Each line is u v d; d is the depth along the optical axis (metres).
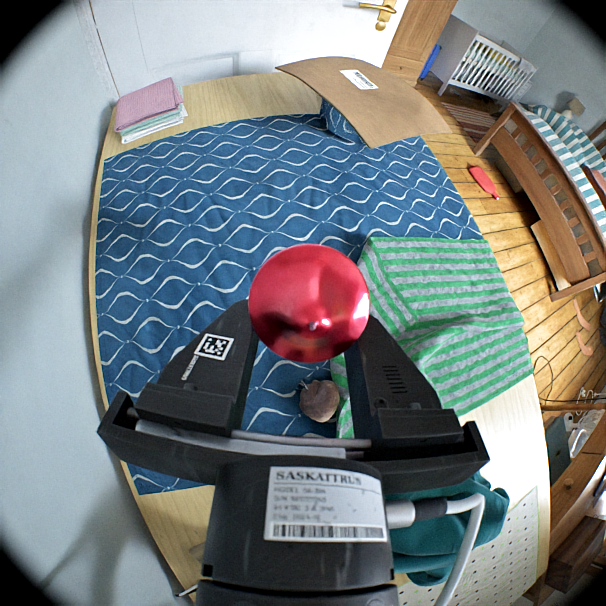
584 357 1.475
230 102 0.481
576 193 1.088
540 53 1.560
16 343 0.172
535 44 1.529
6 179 0.155
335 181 0.450
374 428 0.090
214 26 0.427
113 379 0.303
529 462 0.366
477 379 0.388
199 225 0.386
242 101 0.486
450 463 0.078
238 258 0.381
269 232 0.401
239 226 0.395
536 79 1.877
